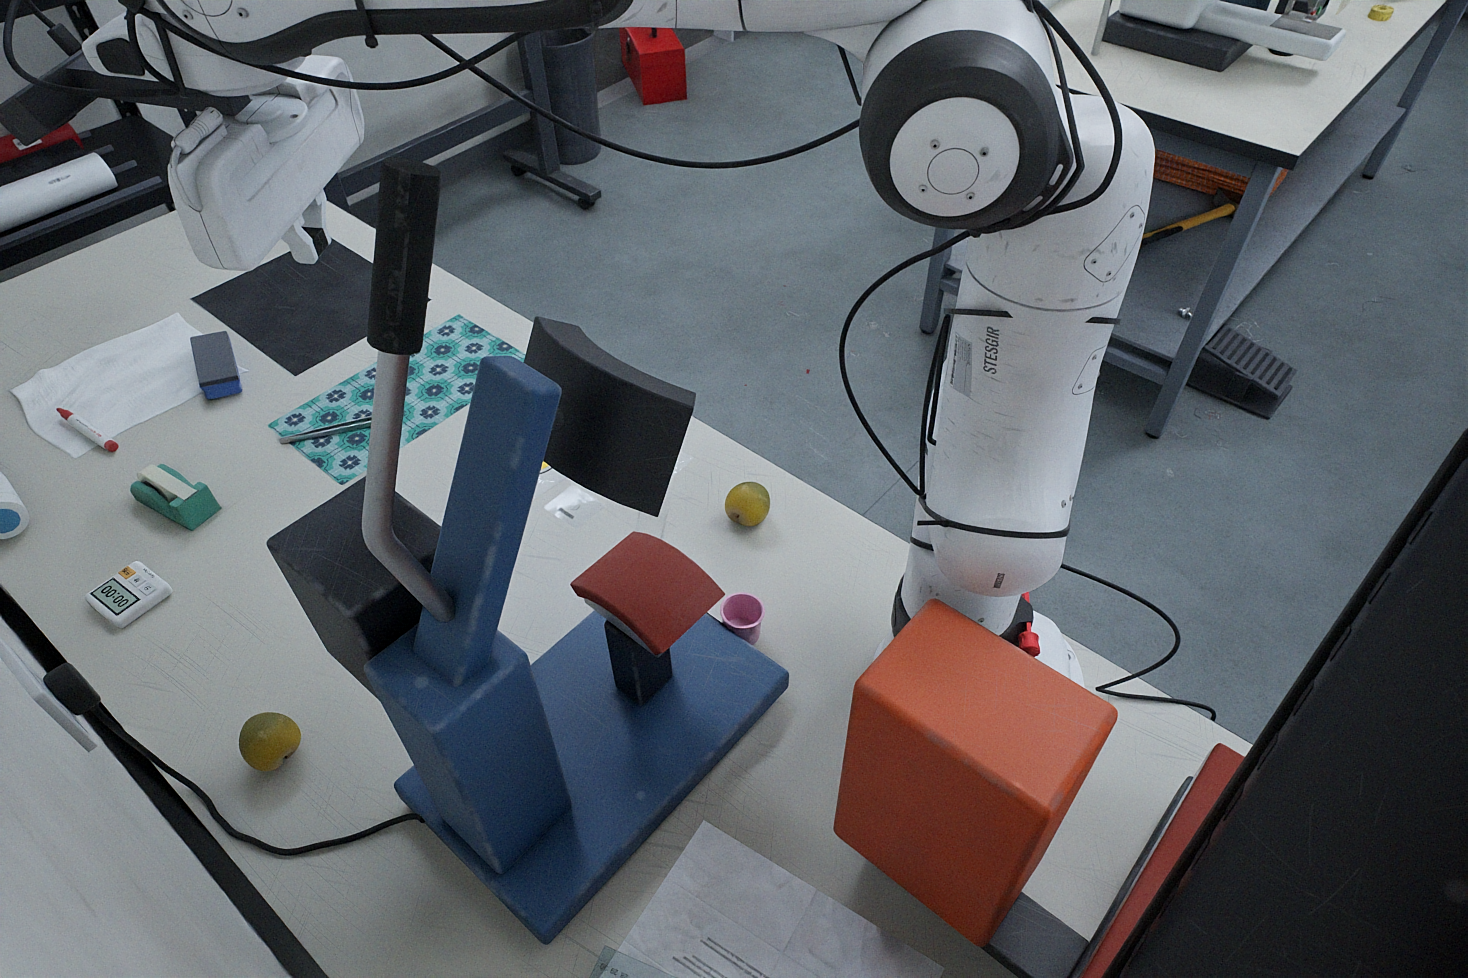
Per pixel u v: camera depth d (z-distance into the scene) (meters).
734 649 1.036
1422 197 3.181
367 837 0.944
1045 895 0.896
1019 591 0.740
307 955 1.368
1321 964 0.429
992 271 0.640
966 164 0.512
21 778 0.445
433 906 0.898
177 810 1.266
